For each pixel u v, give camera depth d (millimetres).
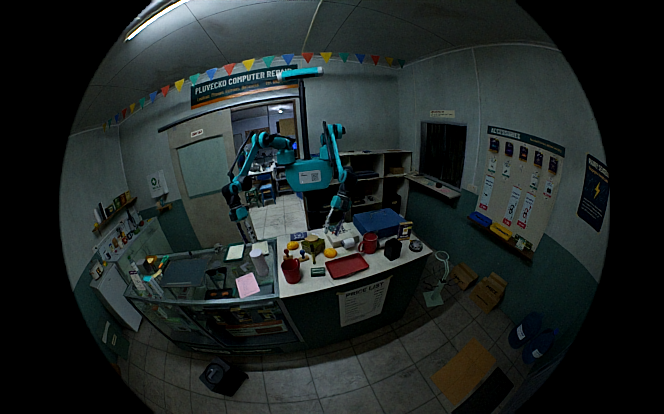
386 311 1054
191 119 1509
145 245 1366
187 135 1542
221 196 2033
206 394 445
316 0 556
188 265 797
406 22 774
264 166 4061
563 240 401
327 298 776
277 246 1018
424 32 865
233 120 6091
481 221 1238
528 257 703
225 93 1540
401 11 623
